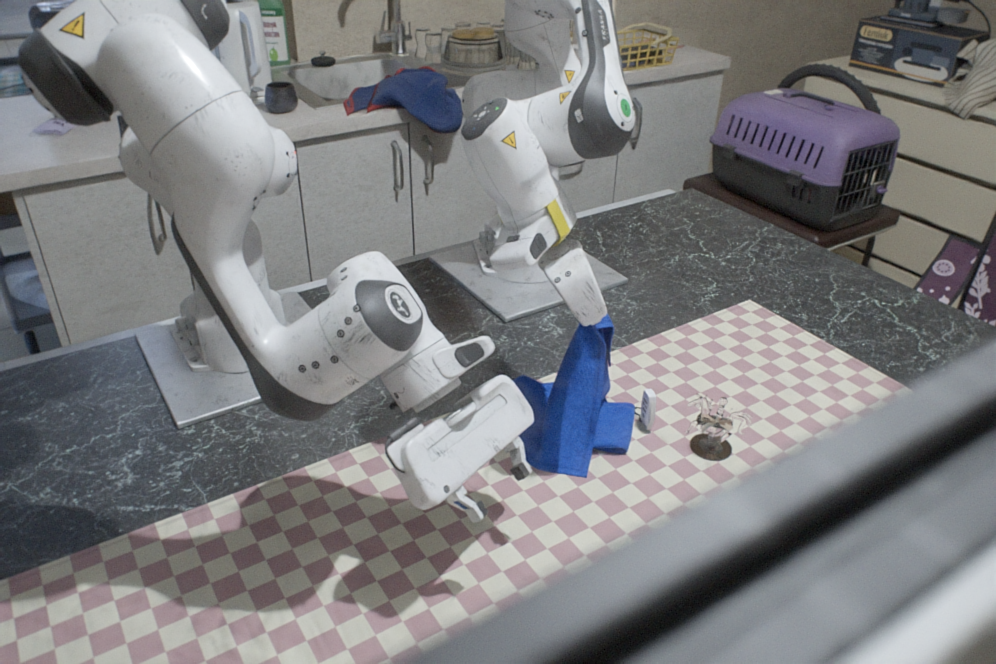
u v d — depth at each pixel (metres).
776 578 0.110
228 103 0.730
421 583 0.917
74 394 1.215
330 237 2.166
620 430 1.139
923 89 2.602
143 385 1.238
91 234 1.815
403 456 0.836
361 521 0.999
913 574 0.102
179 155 0.723
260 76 2.084
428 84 2.133
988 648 0.106
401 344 0.795
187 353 1.281
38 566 0.927
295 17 2.447
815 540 0.116
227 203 0.748
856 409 1.218
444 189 2.301
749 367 1.311
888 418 0.130
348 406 1.202
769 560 0.113
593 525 1.000
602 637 0.095
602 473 1.084
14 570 0.921
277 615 0.875
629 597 0.098
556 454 1.093
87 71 0.753
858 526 0.119
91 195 1.776
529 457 1.105
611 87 0.938
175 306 2.009
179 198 0.748
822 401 1.234
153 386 1.236
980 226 2.528
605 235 1.744
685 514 0.111
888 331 1.419
